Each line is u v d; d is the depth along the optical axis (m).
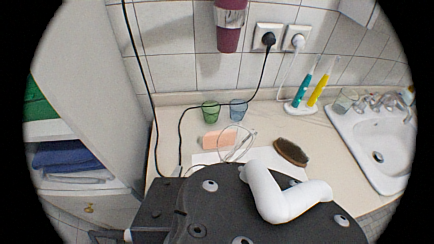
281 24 0.484
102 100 0.375
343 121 0.636
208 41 0.506
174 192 0.155
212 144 0.527
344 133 0.596
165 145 0.543
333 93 0.739
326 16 0.485
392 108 0.695
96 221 0.740
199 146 0.548
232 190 0.052
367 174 0.493
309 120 0.650
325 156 0.548
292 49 0.546
